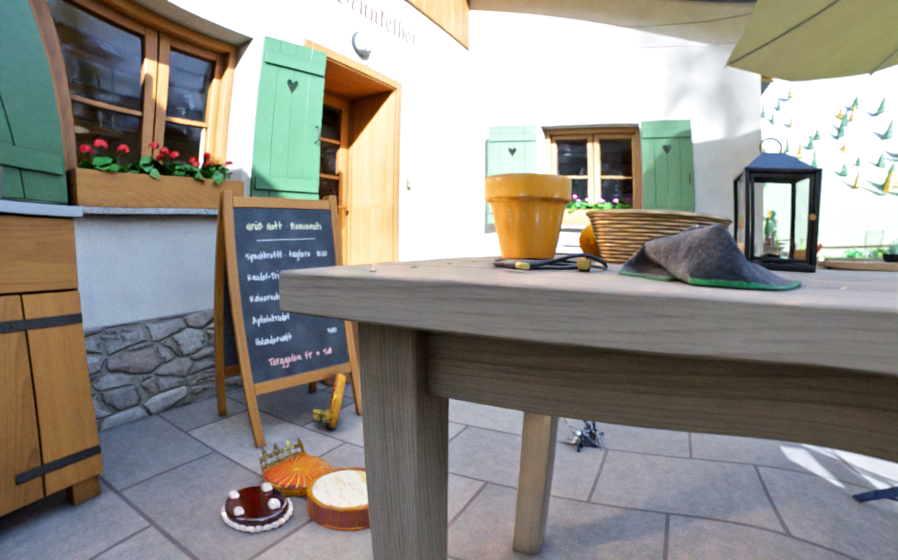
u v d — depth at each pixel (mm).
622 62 3633
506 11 4096
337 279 360
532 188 627
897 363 186
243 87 2055
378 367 416
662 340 247
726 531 961
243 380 1504
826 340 198
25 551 889
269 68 2039
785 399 267
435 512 448
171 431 1537
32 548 894
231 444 1507
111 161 1428
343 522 1061
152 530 938
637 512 1114
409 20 3319
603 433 1631
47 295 922
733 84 3170
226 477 1262
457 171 4312
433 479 440
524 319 289
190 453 1383
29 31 1184
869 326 189
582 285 283
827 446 256
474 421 1871
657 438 1606
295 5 2207
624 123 3743
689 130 3288
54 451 952
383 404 418
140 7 1589
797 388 263
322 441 1621
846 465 1249
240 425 1692
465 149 4444
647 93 3570
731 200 3333
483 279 318
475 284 303
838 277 452
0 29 1141
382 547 446
